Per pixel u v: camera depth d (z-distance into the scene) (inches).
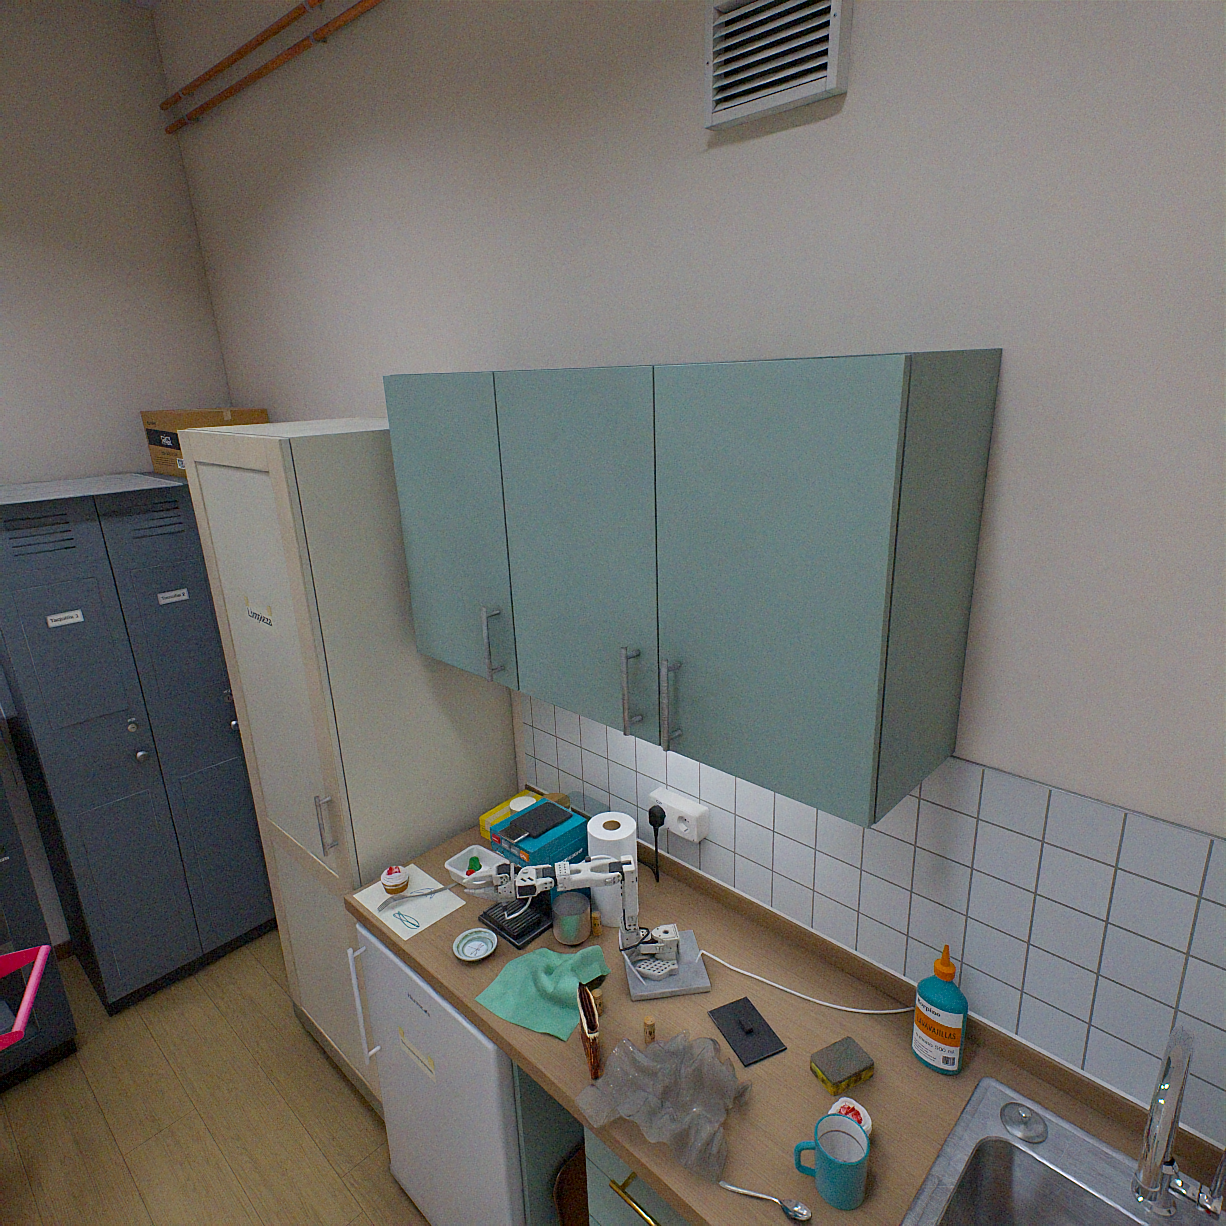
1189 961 46.24
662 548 50.10
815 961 64.95
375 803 78.25
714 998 61.55
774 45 49.98
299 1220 82.13
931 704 48.01
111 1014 109.15
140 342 112.24
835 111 48.41
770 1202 46.98
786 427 41.75
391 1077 77.72
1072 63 40.08
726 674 48.98
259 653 80.73
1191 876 45.00
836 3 45.69
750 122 52.32
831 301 51.37
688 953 65.29
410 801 81.35
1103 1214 47.12
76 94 102.81
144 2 104.96
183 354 116.33
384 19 75.12
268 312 106.29
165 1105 95.61
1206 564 41.15
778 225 52.65
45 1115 95.47
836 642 42.88
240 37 93.44
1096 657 45.73
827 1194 46.61
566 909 69.93
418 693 79.45
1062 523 45.19
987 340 45.56
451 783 84.89
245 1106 94.79
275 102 91.83
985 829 52.68
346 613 71.94
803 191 50.93
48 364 105.39
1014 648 48.74
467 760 85.91
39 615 92.73
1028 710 49.11
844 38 46.38
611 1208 56.63
